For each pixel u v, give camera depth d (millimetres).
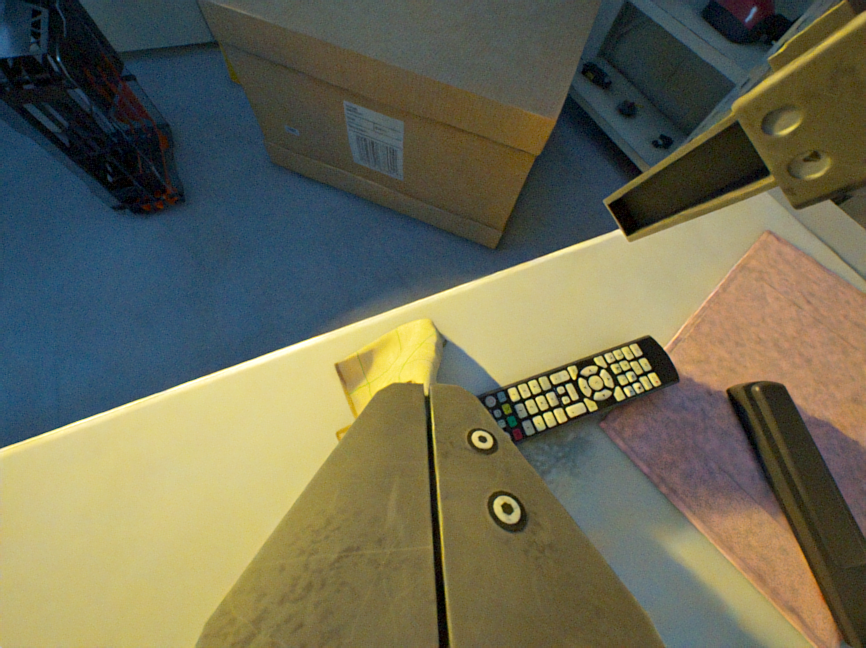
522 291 330
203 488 232
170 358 940
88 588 203
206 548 217
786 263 377
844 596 223
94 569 207
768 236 394
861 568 231
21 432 826
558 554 55
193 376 925
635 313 332
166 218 1147
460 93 768
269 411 258
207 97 1444
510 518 60
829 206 440
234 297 1041
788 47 69
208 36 1527
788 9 1059
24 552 207
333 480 63
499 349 300
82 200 1146
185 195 1199
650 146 1370
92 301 991
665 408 286
